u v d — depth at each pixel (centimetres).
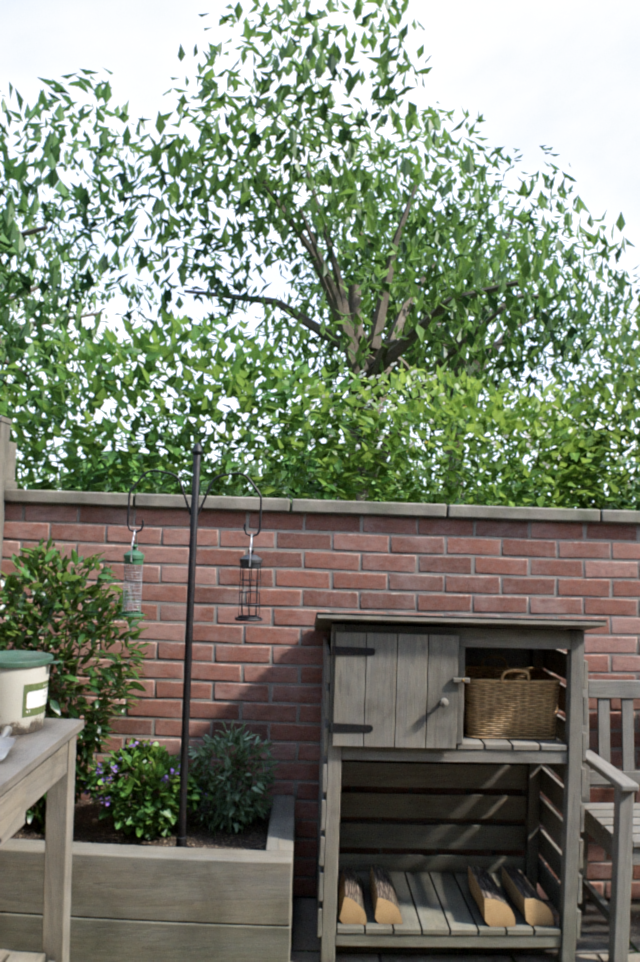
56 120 565.5
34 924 223.0
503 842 284.4
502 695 250.5
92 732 257.2
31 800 172.9
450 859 283.6
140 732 290.9
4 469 294.3
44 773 181.8
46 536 296.1
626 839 239.9
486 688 250.4
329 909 238.3
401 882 273.3
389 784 285.6
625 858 239.4
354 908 241.3
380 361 701.9
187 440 337.3
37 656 200.1
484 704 250.3
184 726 244.0
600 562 298.7
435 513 296.6
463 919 245.6
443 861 283.5
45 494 294.9
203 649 293.7
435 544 298.2
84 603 275.9
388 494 368.9
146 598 295.0
